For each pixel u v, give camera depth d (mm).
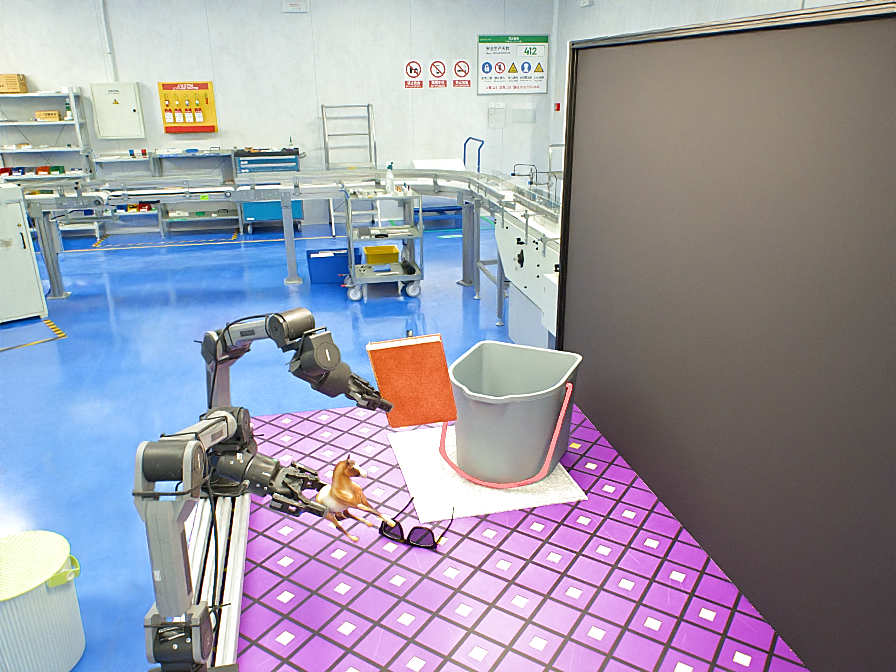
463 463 1817
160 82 7992
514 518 1651
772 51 1181
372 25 8245
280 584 1444
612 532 1596
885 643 1046
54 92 7592
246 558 1524
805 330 1159
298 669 1236
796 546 1226
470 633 1311
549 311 3664
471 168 9063
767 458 1285
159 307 5676
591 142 1930
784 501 1248
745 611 1356
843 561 1117
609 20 7244
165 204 8430
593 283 1997
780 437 1244
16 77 7453
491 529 1612
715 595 1399
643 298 1708
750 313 1299
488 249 7456
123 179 5867
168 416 3828
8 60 7634
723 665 1233
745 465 1354
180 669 1075
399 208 9053
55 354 4721
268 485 1309
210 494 1088
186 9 7807
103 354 4710
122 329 5182
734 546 1413
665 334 1617
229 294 5998
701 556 1513
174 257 7280
